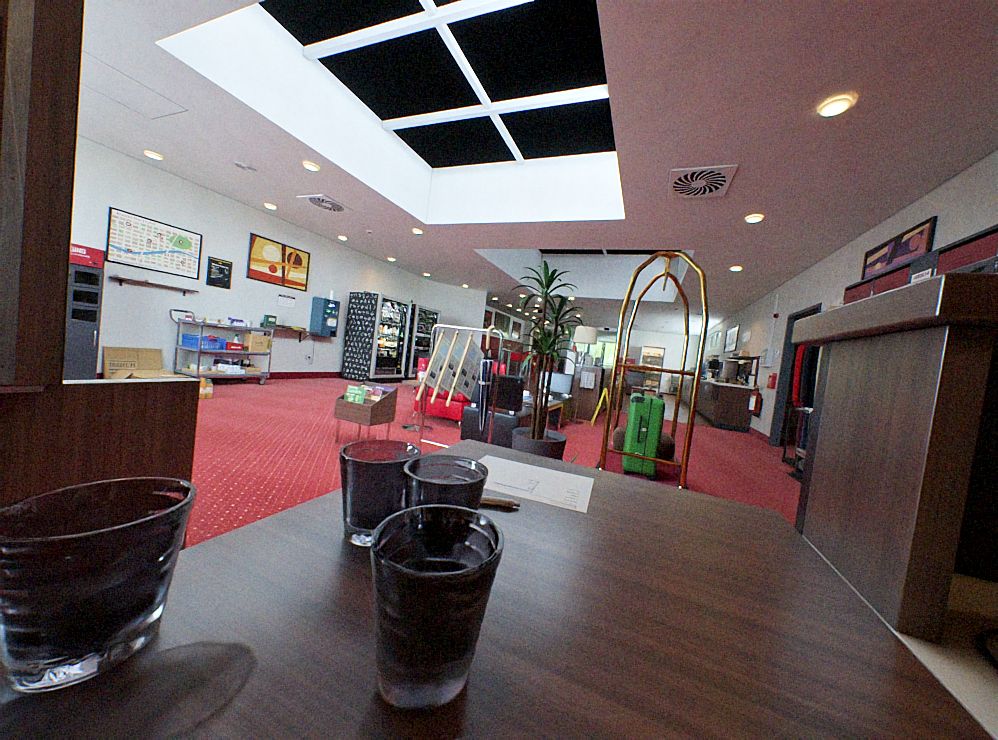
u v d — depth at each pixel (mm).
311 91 3257
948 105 1997
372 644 226
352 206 4736
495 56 2989
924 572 296
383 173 4197
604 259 9029
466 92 3453
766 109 2189
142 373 3976
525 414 3057
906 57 1749
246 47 2734
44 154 743
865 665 260
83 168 3708
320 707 185
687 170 2926
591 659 236
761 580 356
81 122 3393
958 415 289
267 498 1860
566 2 2465
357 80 3473
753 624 289
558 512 456
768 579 359
